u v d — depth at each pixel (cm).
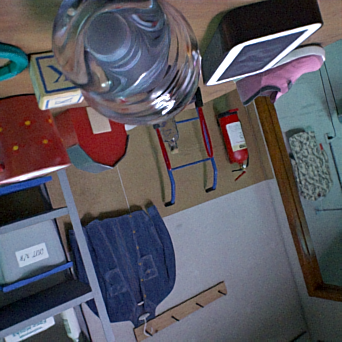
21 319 169.7
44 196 219.0
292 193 298.8
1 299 201.7
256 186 305.3
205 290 268.3
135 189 249.8
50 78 32.3
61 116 59.1
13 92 41.5
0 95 41.3
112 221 231.8
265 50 40.4
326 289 292.6
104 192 238.5
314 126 351.5
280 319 301.2
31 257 173.9
